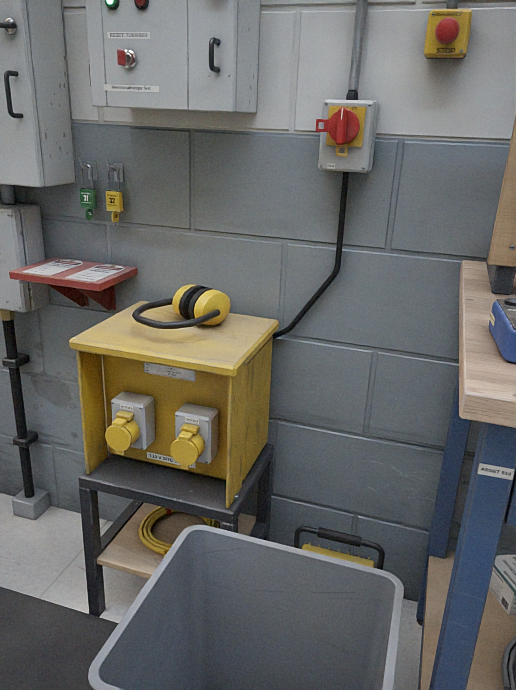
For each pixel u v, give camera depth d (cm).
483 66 106.2
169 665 92.9
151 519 147.2
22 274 133.0
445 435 132.6
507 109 107.3
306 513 152.0
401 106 112.5
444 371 127.6
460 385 65.2
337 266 124.8
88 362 121.8
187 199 132.6
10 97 119.0
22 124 123.9
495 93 107.0
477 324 79.6
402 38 108.7
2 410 173.6
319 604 92.5
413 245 120.5
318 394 139.1
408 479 139.3
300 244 128.3
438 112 110.9
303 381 139.2
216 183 129.2
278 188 125.3
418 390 131.0
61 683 125.0
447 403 129.9
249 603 96.9
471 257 118.1
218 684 104.7
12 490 184.0
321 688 97.5
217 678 104.3
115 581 153.2
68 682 125.4
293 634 96.0
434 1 105.3
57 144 131.0
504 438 62.7
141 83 111.6
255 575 94.8
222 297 124.8
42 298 151.0
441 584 127.5
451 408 130.0
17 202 146.1
